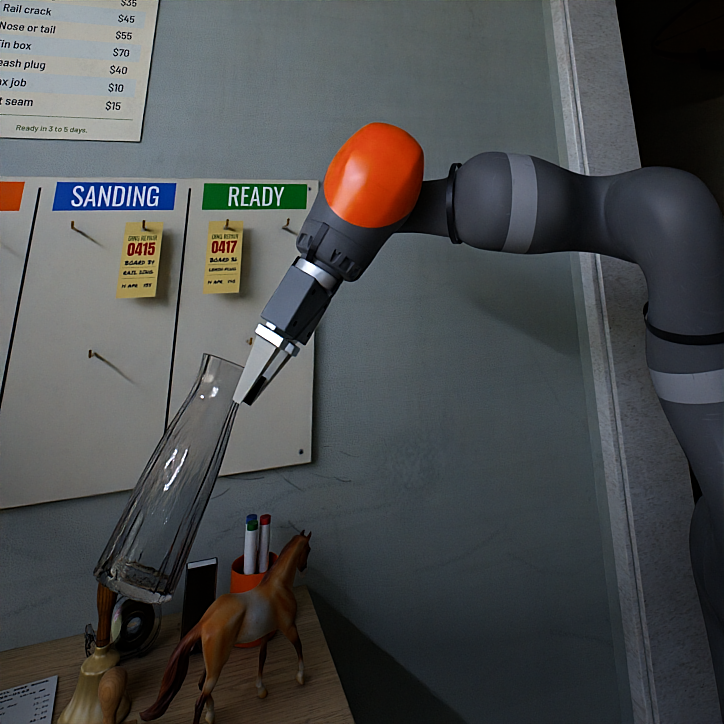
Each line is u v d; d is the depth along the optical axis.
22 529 0.889
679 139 3.197
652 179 0.761
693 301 0.705
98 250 1.026
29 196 1.017
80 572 0.895
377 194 0.739
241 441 1.006
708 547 0.685
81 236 1.024
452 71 1.414
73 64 1.124
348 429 1.085
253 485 1.007
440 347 1.192
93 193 1.052
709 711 1.037
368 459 1.081
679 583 1.093
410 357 1.165
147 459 0.954
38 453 0.910
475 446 1.152
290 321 0.648
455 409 1.162
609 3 1.514
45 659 0.819
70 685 0.769
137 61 1.166
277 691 0.752
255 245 1.117
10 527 0.885
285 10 1.317
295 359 1.077
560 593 1.118
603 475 1.188
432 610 1.037
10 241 0.986
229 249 1.067
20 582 0.869
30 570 0.877
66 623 0.872
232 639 0.706
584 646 1.102
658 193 0.739
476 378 1.196
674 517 1.130
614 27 1.493
